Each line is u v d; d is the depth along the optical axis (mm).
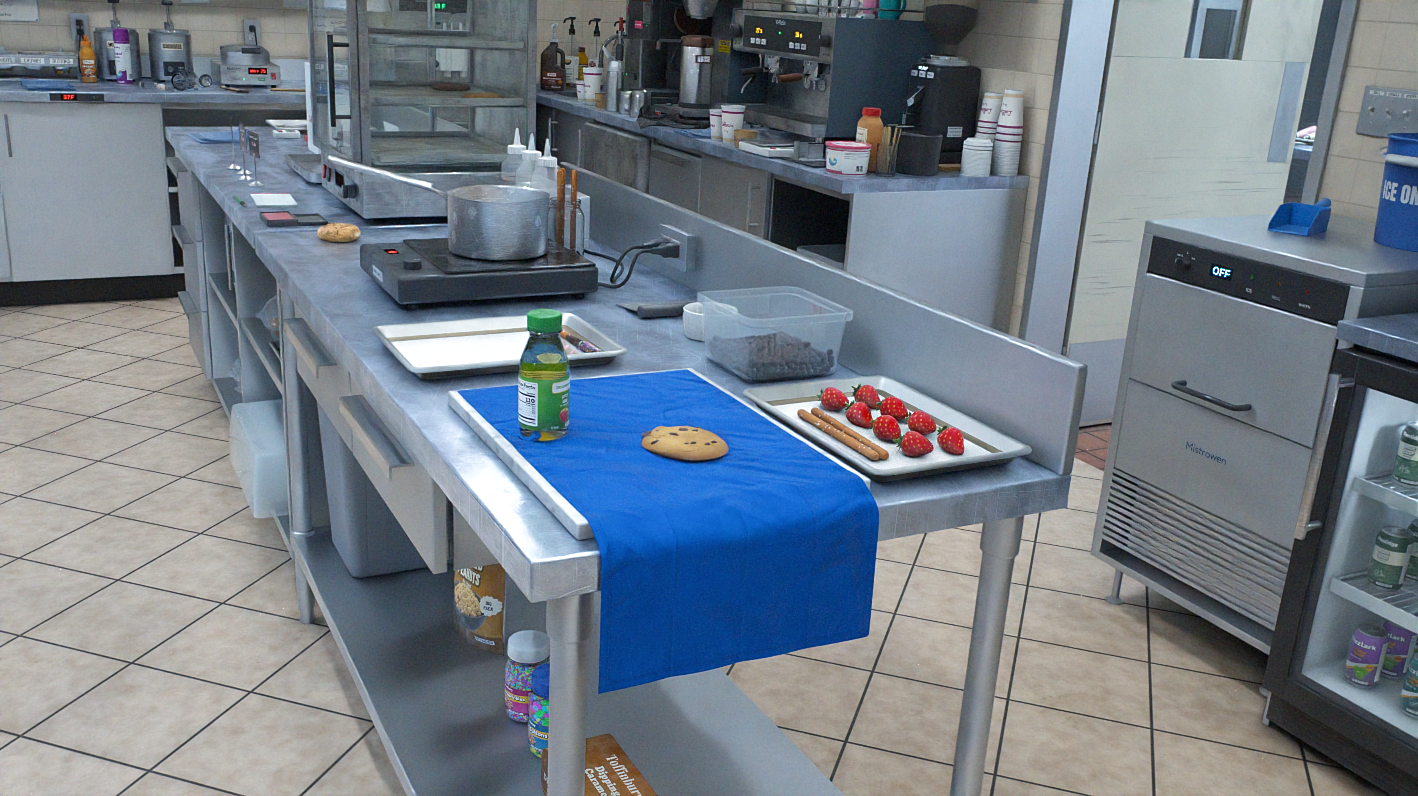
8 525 3321
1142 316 2986
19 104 5067
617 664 1311
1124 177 4274
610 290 2337
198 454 3867
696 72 5392
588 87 5771
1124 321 4484
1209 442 2852
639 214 2552
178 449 3898
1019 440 1599
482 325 1998
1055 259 4249
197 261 3981
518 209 2201
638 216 2557
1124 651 2996
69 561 3144
